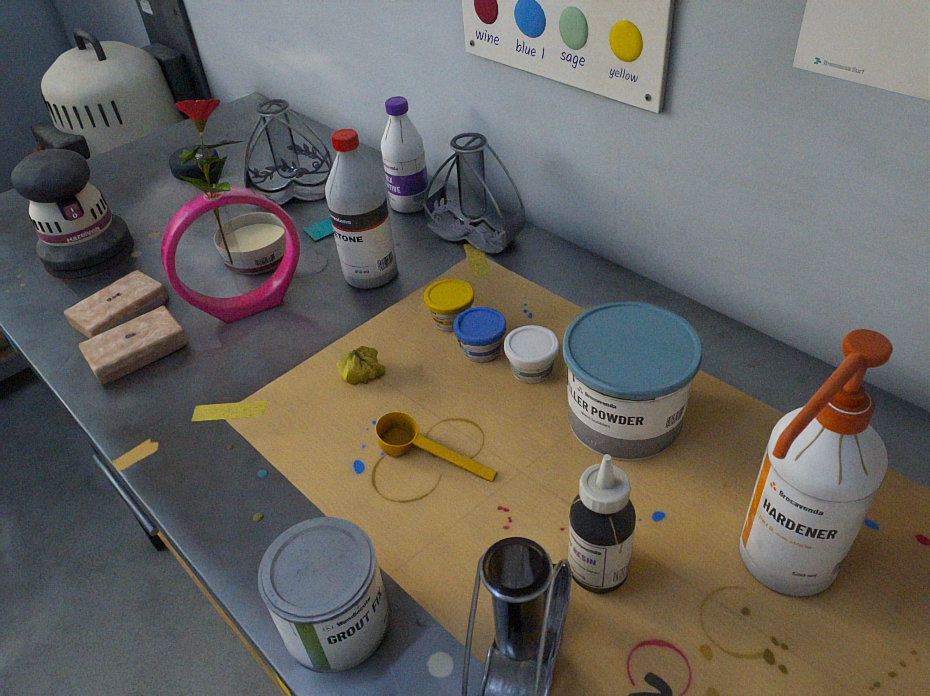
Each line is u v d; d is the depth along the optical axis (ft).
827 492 1.747
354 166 2.904
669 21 2.453
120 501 6.234
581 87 2.853
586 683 1.924
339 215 2.990
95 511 6.176
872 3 2.012
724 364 2.736
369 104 4.008
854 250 2.412
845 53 2.126
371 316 3.091
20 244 3.708
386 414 2.535
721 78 2.444
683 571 2.136
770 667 1.920
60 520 6.135
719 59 2.415
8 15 6.780
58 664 5.216
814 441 1.755
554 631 2.030
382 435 2.561
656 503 2.312
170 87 5.400
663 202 2.883
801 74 2.248
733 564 2.141
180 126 4.582
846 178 2.310
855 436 1.724
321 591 1.872
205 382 2.870
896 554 2.127
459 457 2.454
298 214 3.725
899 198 2.224
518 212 3.267
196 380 2.882
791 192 2.469
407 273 3.293
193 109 2.604
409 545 2.266
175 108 5.399
